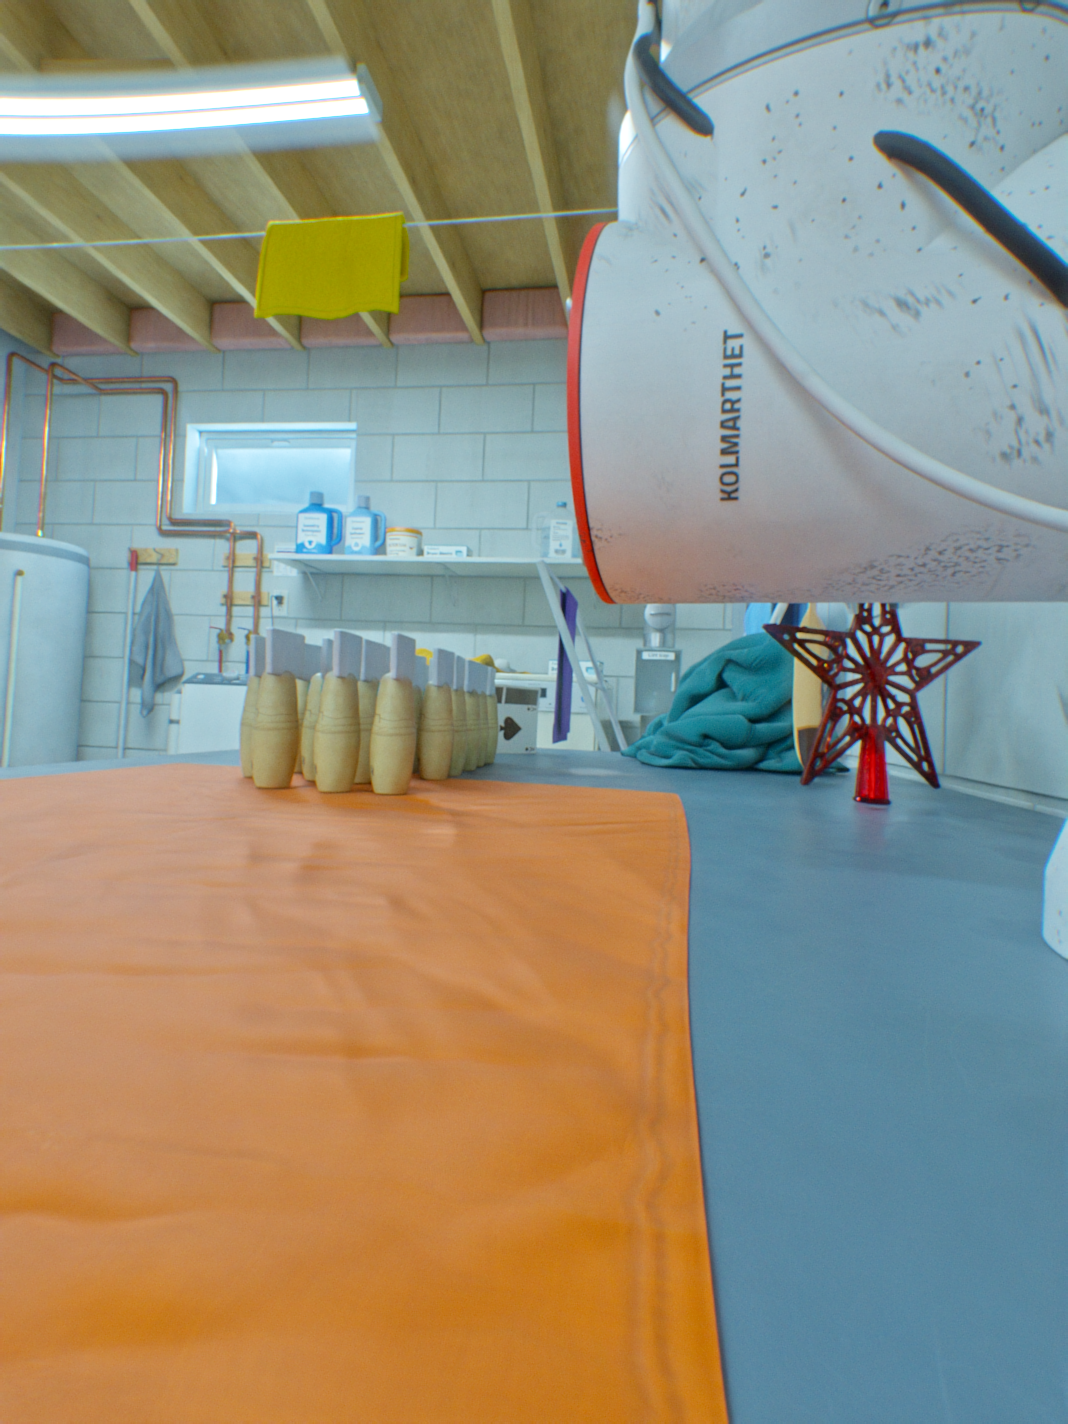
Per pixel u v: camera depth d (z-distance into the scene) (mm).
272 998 151
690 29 207
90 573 3668
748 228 193
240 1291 77
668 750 900
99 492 3678
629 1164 101
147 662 3468
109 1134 103
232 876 251
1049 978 192
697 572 228
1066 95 193
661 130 208
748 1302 80
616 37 2062
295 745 501
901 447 172
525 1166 99
